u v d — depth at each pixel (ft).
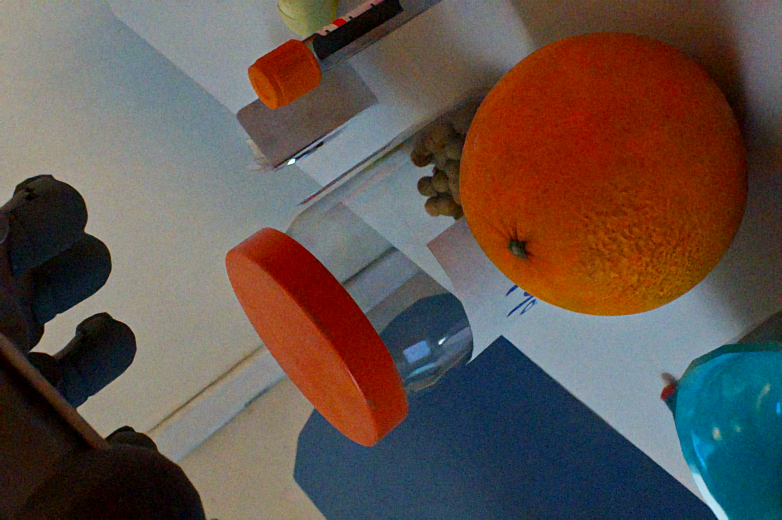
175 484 0.379
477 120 0.726
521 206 0.669
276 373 3.630
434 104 1.152
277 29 1.406
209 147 2.711
